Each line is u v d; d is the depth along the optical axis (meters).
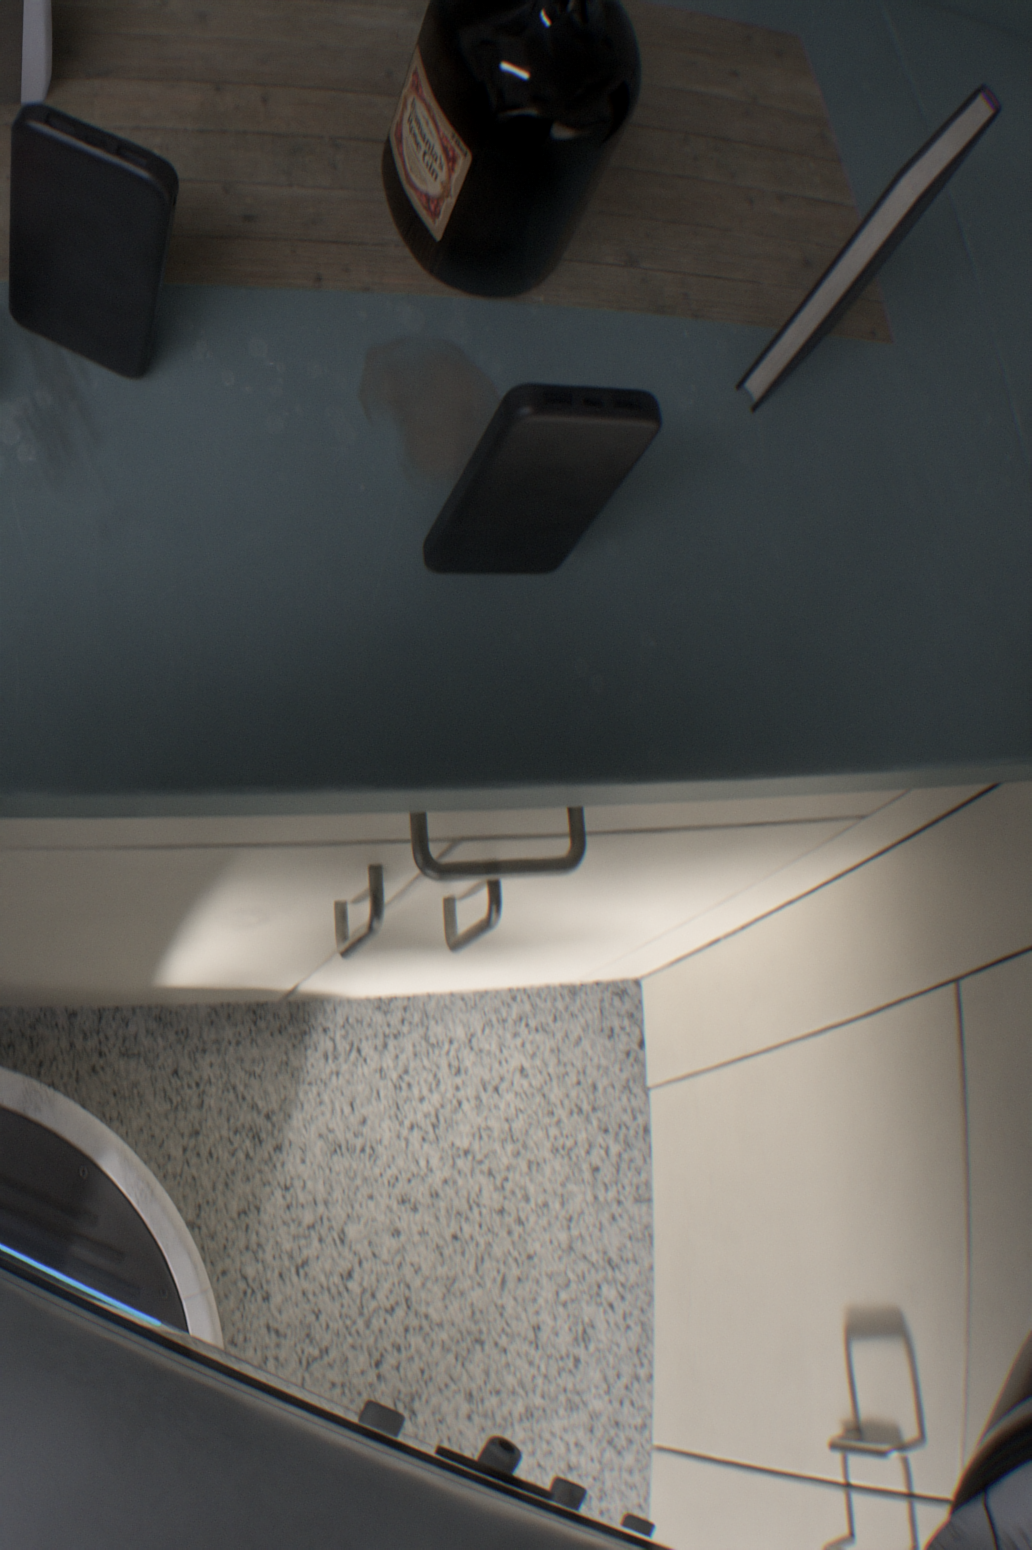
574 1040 1.454
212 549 0.685
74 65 0.770
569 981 1.361
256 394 0.709
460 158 0.641
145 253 0.614
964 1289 0.747
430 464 0.698
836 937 0.986
